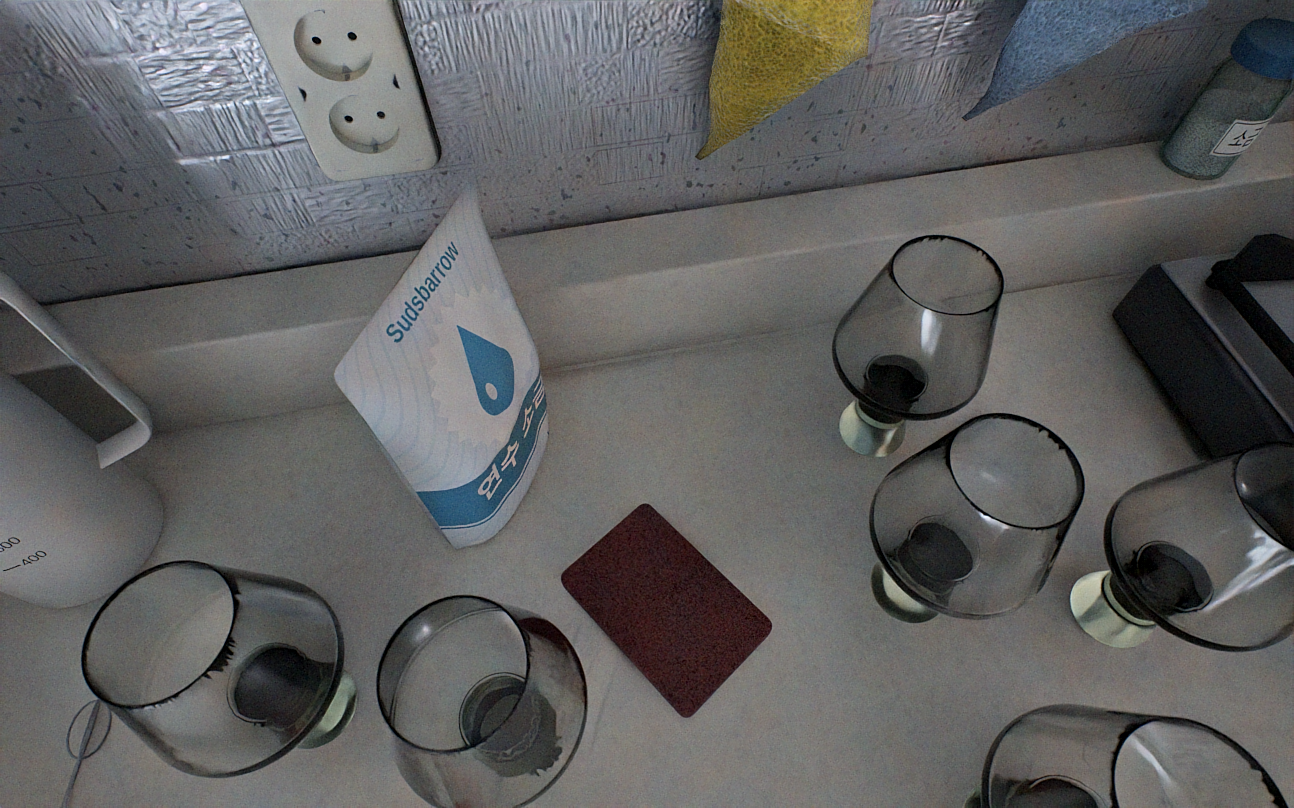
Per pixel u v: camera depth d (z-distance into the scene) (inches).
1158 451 20.28
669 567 18.14
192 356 18.72
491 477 16.86
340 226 19.07
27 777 16.24
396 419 13.55
